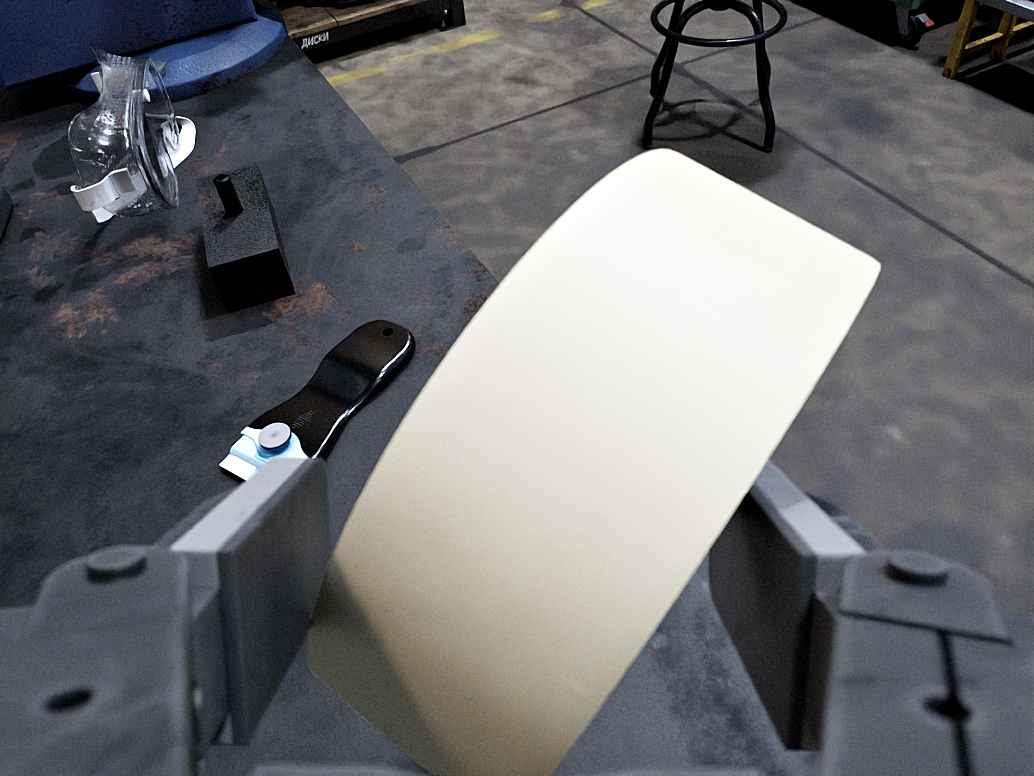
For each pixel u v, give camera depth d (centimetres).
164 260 50.2
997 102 220.9
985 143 207.2
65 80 67.5
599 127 228.5
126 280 49.1
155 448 39.2
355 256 48.8
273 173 56.4
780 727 8.4
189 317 46.0
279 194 54.4
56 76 71.6
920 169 201.3
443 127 236.0
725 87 238.9
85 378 43.2
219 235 45.6
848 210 191.8
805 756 27.0
